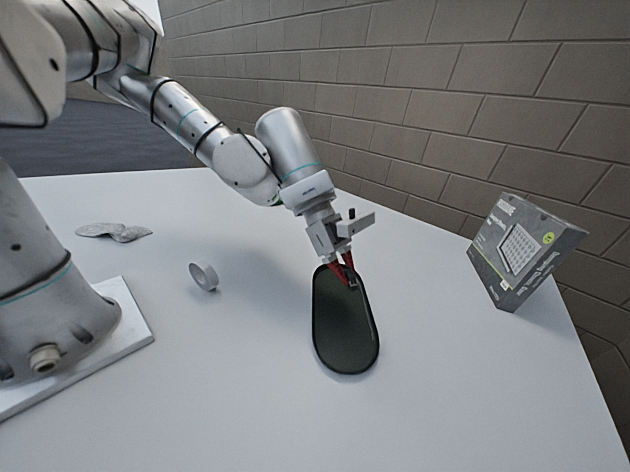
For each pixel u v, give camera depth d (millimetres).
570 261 1031
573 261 1024
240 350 347
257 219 772
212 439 249
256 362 335
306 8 1430
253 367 328
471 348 425
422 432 289
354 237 772
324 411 292
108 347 303
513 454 282
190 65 2605
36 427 230
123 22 343
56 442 224
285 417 279
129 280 434
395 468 252
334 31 1367
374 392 324
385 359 375
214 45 2180
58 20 217
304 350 366
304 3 1427
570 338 494
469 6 948
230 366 323
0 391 239
